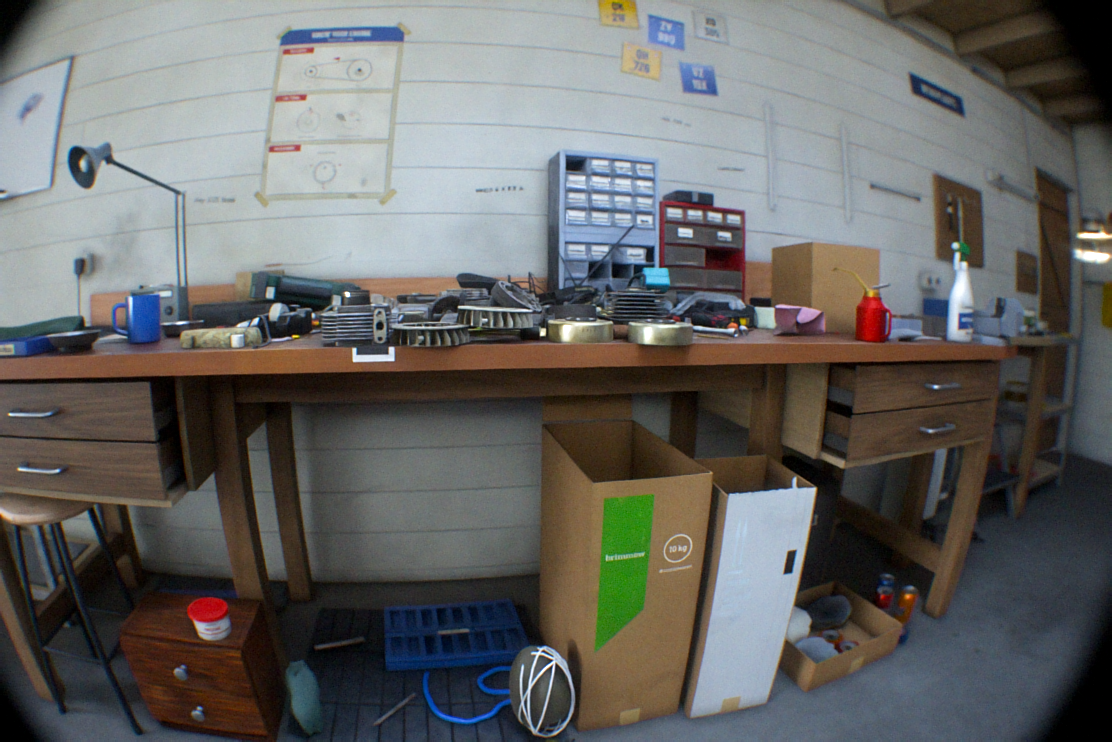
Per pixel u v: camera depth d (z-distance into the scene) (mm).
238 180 1516
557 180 1599
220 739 927
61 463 751
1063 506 1940
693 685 1133
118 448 780
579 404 1488
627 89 1735
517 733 1105
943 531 1970
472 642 1438
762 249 1922
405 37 1557
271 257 1580
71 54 1249
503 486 1842
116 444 778
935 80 2032
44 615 901
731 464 1303
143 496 801
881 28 1924
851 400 1110
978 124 2138
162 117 1412
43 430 734
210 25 1391
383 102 1579
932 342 1159
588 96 1712
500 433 1814
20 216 1306
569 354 912
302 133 1539
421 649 1387
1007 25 1623
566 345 909
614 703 1119
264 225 1559
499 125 1669
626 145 1763
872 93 1951
